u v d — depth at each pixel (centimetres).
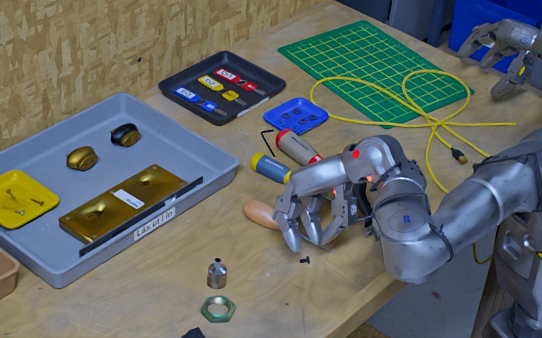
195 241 154.1
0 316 139.5
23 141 163.2
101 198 157.0
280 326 141.9
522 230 145.0
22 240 151.0
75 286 144.9
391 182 135.2
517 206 132.7
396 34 206.4
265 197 163.4
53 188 160.7
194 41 188.4
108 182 162.9
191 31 186.5
